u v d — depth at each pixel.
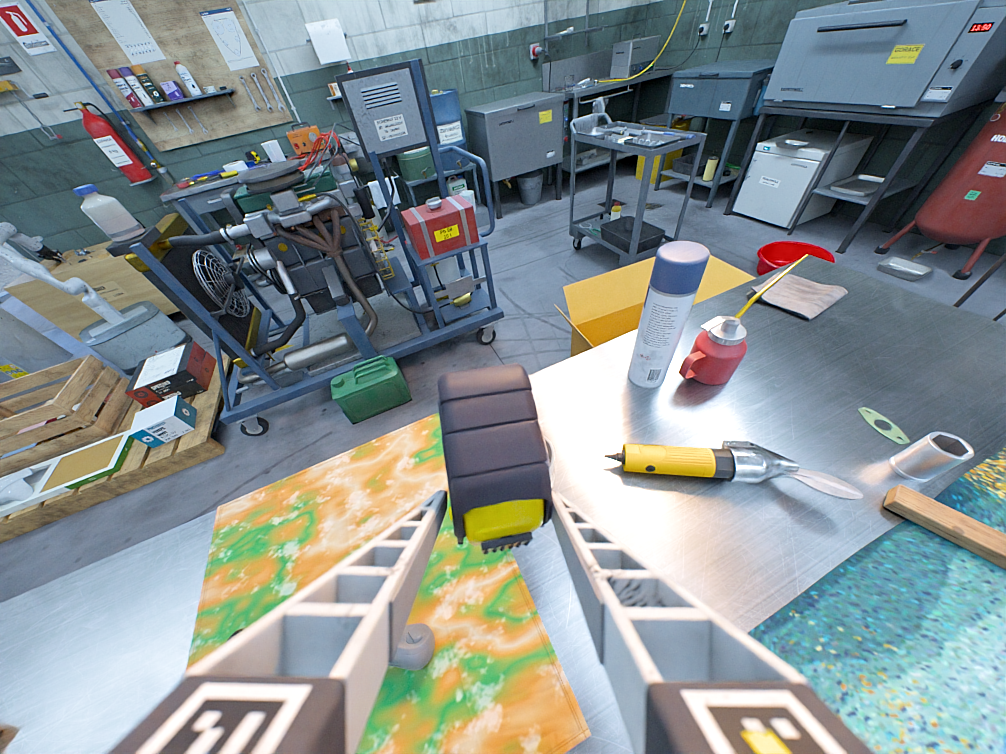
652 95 3.527
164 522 1.477
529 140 2.995
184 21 2.164
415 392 1.822
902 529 0.375
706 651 0.070
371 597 0.085
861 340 0.574
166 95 2.333
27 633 0.432
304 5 2.338
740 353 0.504
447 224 1.519
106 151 2.292
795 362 0.562
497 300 2.341
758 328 0.630
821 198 2.346
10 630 0.437
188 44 2.230
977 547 0.344
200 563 0.465
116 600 0.446
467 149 3.360
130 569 0.474
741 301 0.691
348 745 0.055
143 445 1.661
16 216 2.416
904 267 1.957
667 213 2.925
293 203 1.239
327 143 1.398
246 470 1.614
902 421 0.464
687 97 2.665
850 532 0.381
